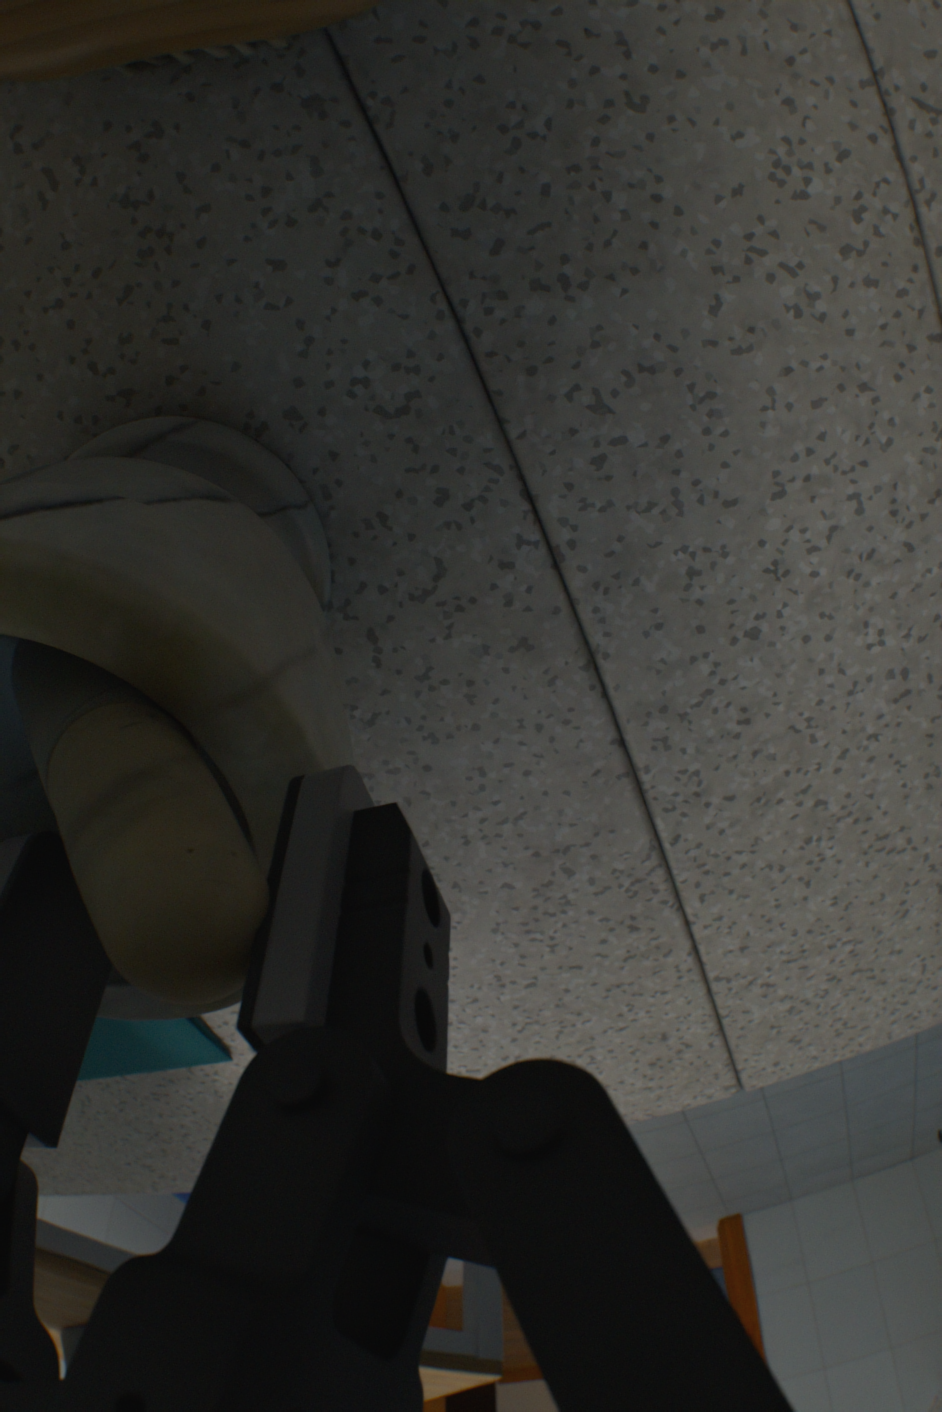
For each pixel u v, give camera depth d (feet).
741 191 0.555
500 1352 2.038
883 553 0.703
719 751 0.811
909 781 0.834
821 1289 6.748
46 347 0.613
